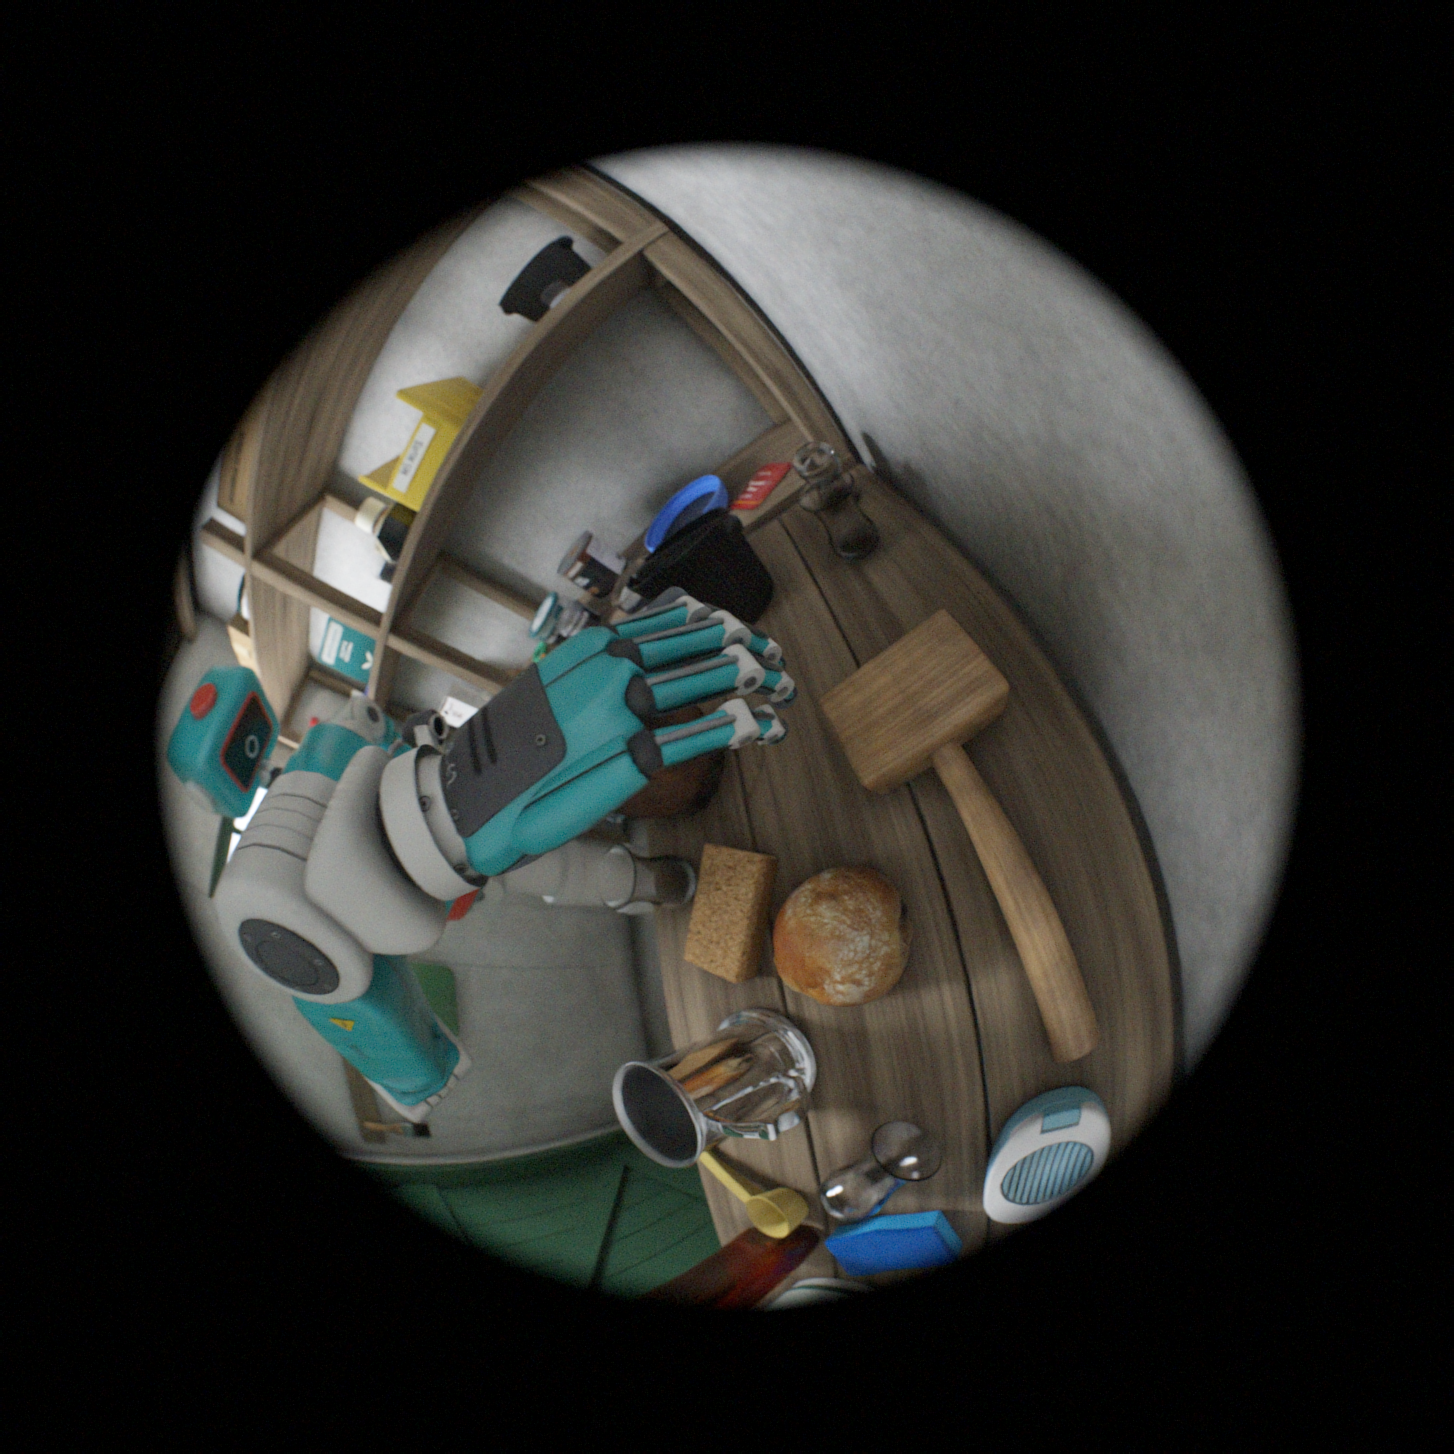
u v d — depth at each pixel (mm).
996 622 239
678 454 623
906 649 224
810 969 193
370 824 60
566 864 515
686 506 643
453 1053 111
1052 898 157
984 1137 100
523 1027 888
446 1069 99
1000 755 212
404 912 61
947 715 197
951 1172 94
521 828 75
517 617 880
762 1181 161
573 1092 847
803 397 337
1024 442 106
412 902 64
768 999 251
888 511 345
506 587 779
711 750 86
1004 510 172
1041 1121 71
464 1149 410
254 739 166
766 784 332
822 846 278
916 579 299
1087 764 167
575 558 618
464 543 656
